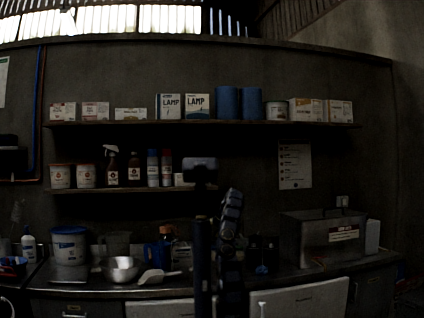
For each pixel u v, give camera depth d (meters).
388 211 2.451
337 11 3.135
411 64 2.193
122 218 2.046
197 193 0.951
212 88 2.150
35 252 1.822
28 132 1.919
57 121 1.735
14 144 1.814
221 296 1.014
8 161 1.851
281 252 1.952
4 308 1.058
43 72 1.907
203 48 2.135
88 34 1.965
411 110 2.267
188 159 0.991
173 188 1.888
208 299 0.946
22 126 1.909
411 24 2.076
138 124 1.855
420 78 2.113
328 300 1.630
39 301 1.385
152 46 2.069
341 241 1.759
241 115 2.058
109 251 2.015
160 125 1.944
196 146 2.134
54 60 1.943
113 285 1.510
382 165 2.429
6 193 1.890
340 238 1.756
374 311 1.766
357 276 1.723
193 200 2.020
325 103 2.137
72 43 1.964
